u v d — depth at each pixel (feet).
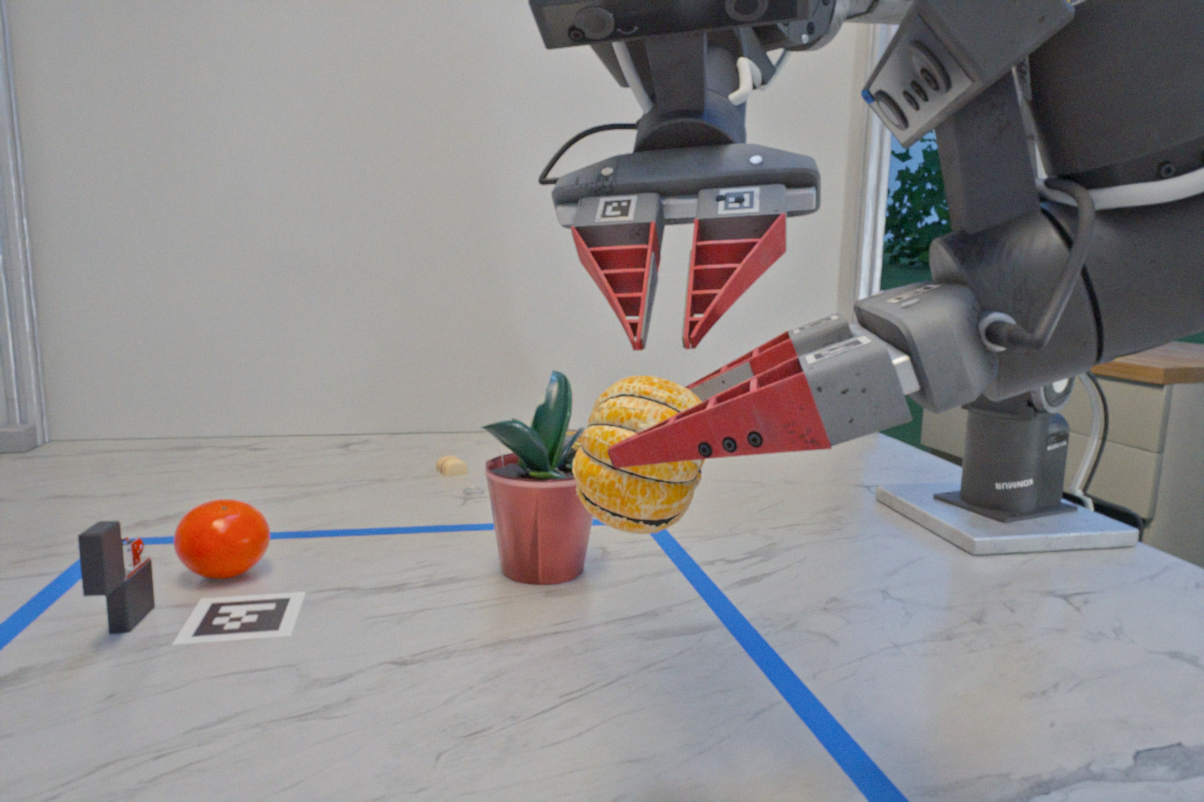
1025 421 2.254
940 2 0.674
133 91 2.993
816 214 3.575
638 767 1.221
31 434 2.999
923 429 8.390
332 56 3.099
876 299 0.980
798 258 3.595
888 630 1.689
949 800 1.161
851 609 1.787
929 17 0.683
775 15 1.176
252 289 3.188
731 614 1.747
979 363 0.739
